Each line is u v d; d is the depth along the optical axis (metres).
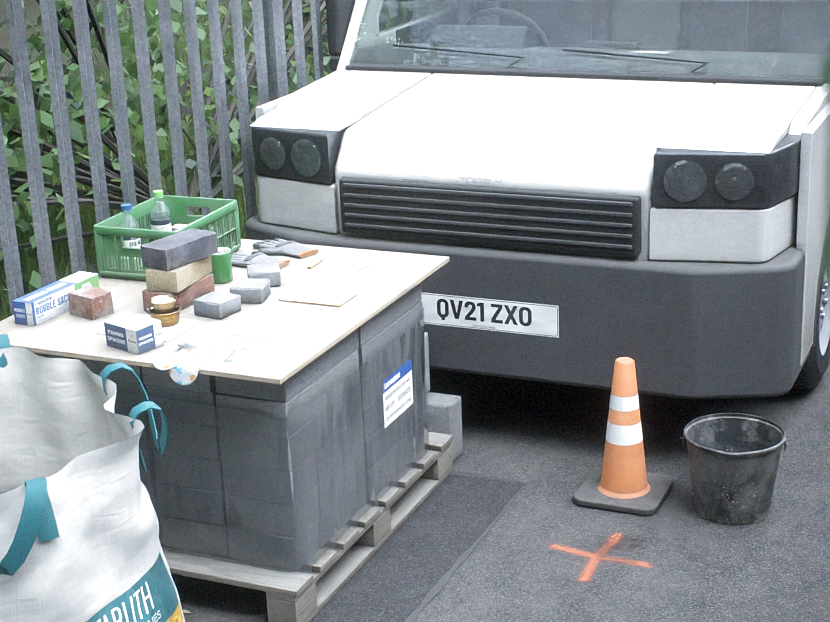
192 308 4.323
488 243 4.867
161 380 4.046
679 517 4.574
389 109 5.278
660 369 4.746
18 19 4.321
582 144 4.753
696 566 4.277
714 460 4.430
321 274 4.591
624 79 5.426
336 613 4.107
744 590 4.137
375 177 4.989
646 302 4.693
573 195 4.694
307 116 5.212
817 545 4.369
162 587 3.660
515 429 5.266
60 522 3.323
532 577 4.259
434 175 4.903
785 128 4.696
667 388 4.757
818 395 5.457
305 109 5.308
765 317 4.643
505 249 4.876
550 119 5.013
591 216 4.690
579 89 5.348
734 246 4.610
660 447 5.077
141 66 4.904
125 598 3.504
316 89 5.589
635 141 4.712
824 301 5.485
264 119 5.223
